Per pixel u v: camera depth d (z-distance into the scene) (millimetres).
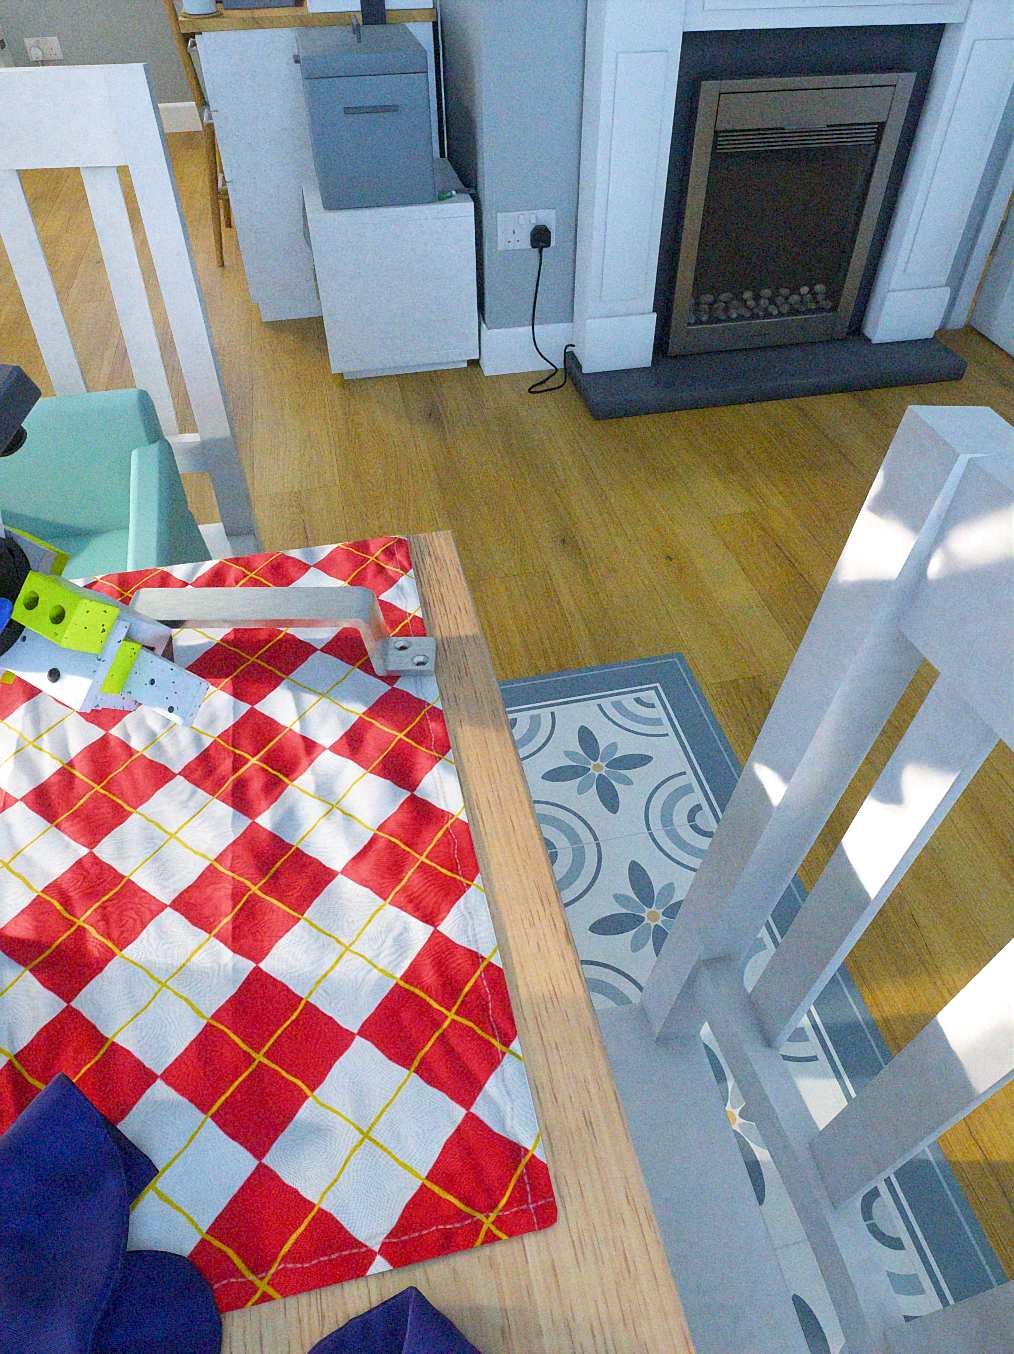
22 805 392
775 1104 465
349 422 2144
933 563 311
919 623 326
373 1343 252
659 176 1930
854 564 343
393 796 396
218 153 2983
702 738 1408
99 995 329
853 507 1879
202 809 391
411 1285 264
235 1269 266
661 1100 581
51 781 402
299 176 2327
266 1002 327
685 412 2177
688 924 531
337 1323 257
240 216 2363
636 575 1711
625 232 1995
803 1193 449
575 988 332
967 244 2372
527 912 355
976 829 1282
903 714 1447
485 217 2052
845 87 1928
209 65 2113
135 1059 312
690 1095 583
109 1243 264
